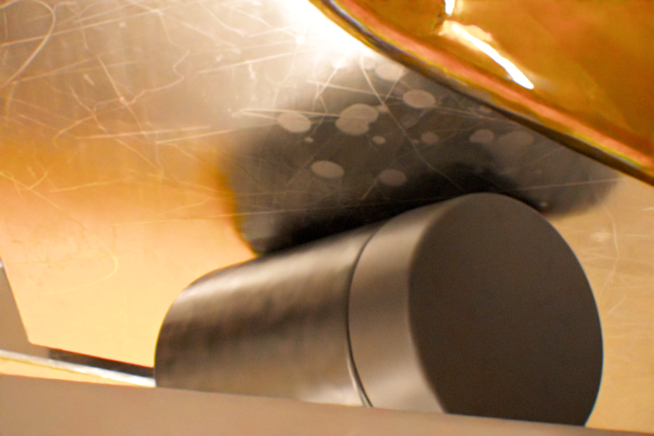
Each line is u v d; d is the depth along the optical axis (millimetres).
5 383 58
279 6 281
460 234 318
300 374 327
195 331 360
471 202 323
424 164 330
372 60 293
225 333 349
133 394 58
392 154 329
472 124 309
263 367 336
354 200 354
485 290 319
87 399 57
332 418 58
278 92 312
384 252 315
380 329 306
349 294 319
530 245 334
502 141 314
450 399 302
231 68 307
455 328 309
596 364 339
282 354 331
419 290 304
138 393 58
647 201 326
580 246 354
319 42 291
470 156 322
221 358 348
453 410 302
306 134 327
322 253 339
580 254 358
